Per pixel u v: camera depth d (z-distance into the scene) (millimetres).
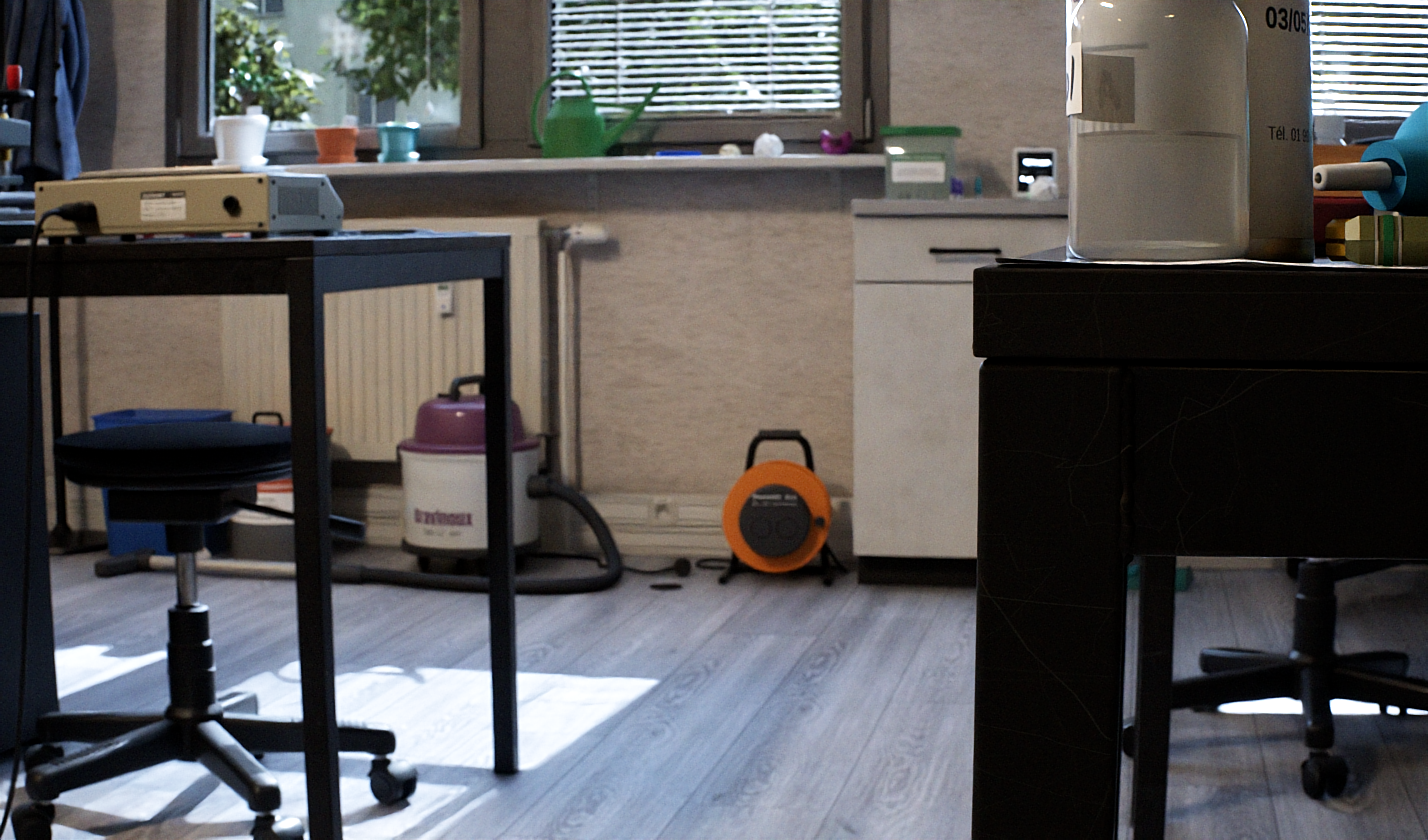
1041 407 396
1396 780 2598
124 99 4779
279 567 4224
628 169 4388
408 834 2436
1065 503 397
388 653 3502
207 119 4754
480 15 4554
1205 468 392
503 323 2657
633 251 4554
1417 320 378
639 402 4585
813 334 4489
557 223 4583
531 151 4579
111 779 2645
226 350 4671
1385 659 2892
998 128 4359
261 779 2306
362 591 4105
